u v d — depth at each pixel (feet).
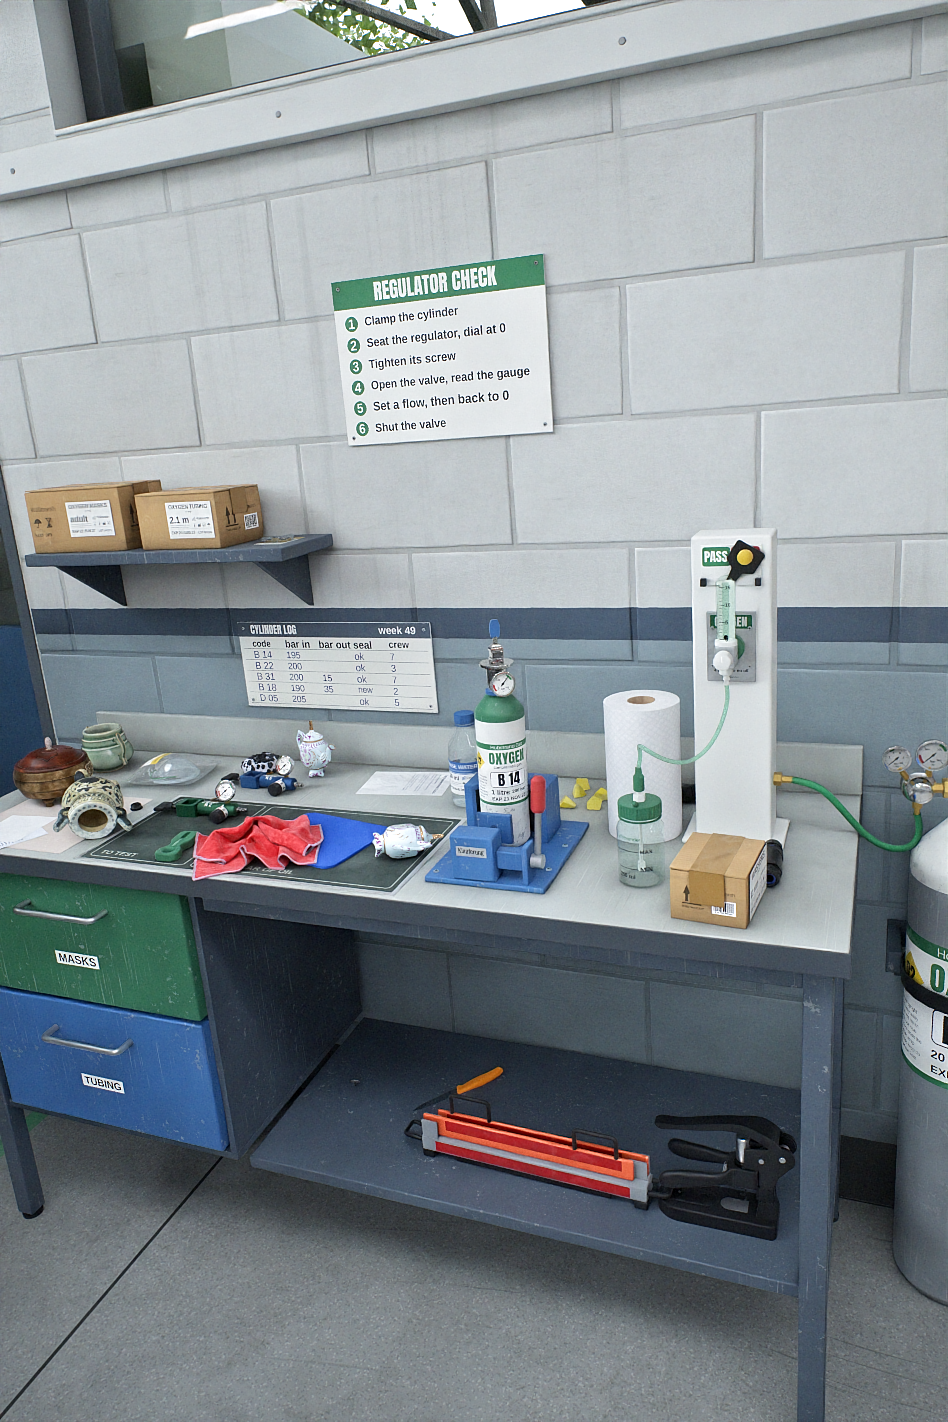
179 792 6.918
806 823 5.637
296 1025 6.929
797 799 5.967
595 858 5.423
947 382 5.268
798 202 5.282
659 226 5.560
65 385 7.298
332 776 6.983
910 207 5.109
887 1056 6.457
